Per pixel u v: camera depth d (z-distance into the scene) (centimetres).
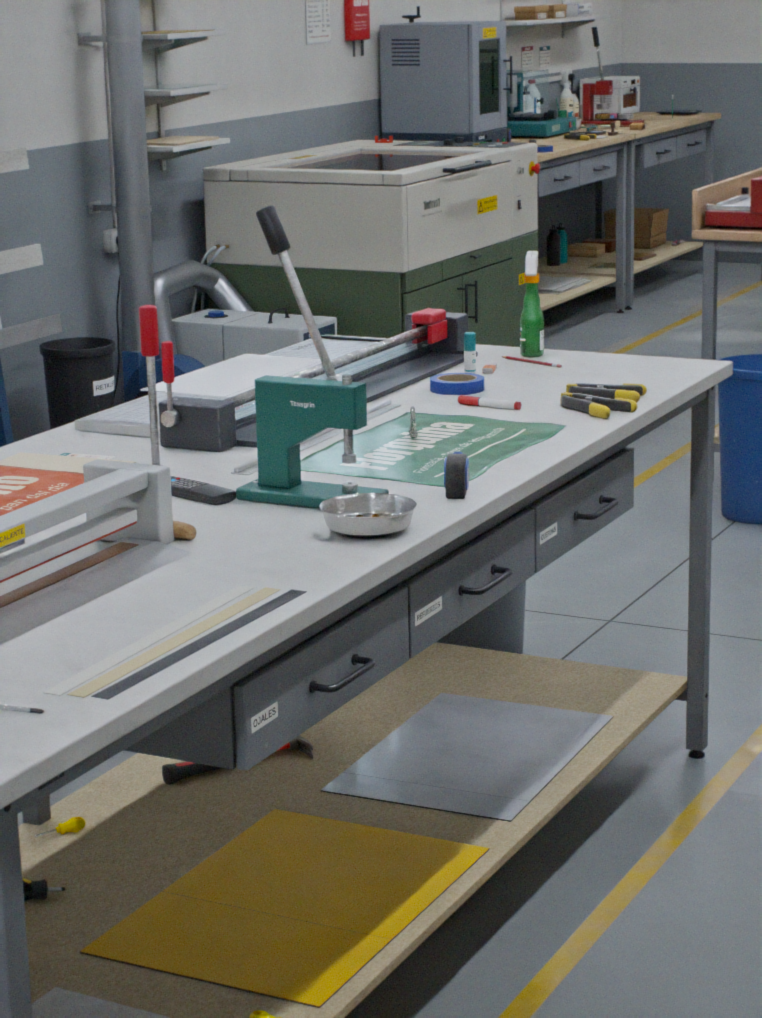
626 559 621.7
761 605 574.8
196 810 398.0
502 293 855.1
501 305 855.4
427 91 931.3
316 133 898.1
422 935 345.9
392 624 312.3
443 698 454.6
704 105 1203.3
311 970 332.9
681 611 571.1
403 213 766.0
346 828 387.3
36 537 320.2
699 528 452.0
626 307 1063.7
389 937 343.5
